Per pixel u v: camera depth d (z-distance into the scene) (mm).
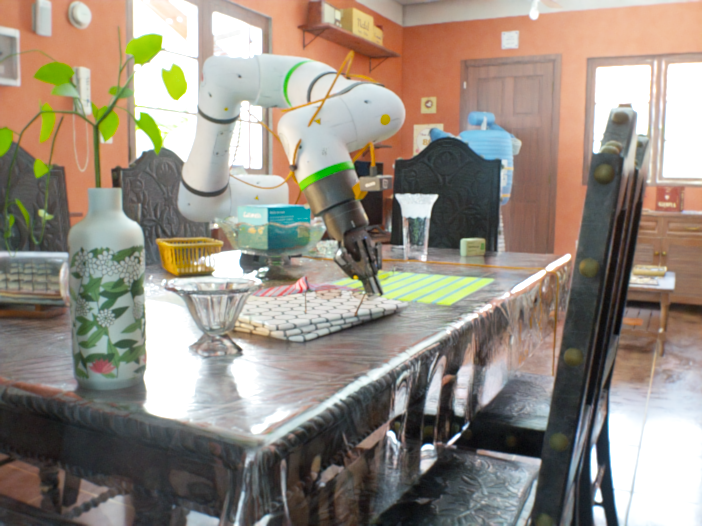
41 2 2799
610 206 778
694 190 5418
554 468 839
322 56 5084
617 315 1732
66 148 3032
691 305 5519
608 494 1794
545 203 5992
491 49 6066
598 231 787
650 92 5519
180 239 1775
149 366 847
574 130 5809
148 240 2196
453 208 2576
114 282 734
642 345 4136
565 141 5854
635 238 1692
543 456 844
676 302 5564
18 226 1748
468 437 1532
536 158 5991
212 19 3941
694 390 3221
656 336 3867
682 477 2249
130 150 3422
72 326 751
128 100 3392
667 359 3802
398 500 1108
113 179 2109
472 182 2548
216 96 1500
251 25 4294
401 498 1116
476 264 1896
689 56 5352
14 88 2765
